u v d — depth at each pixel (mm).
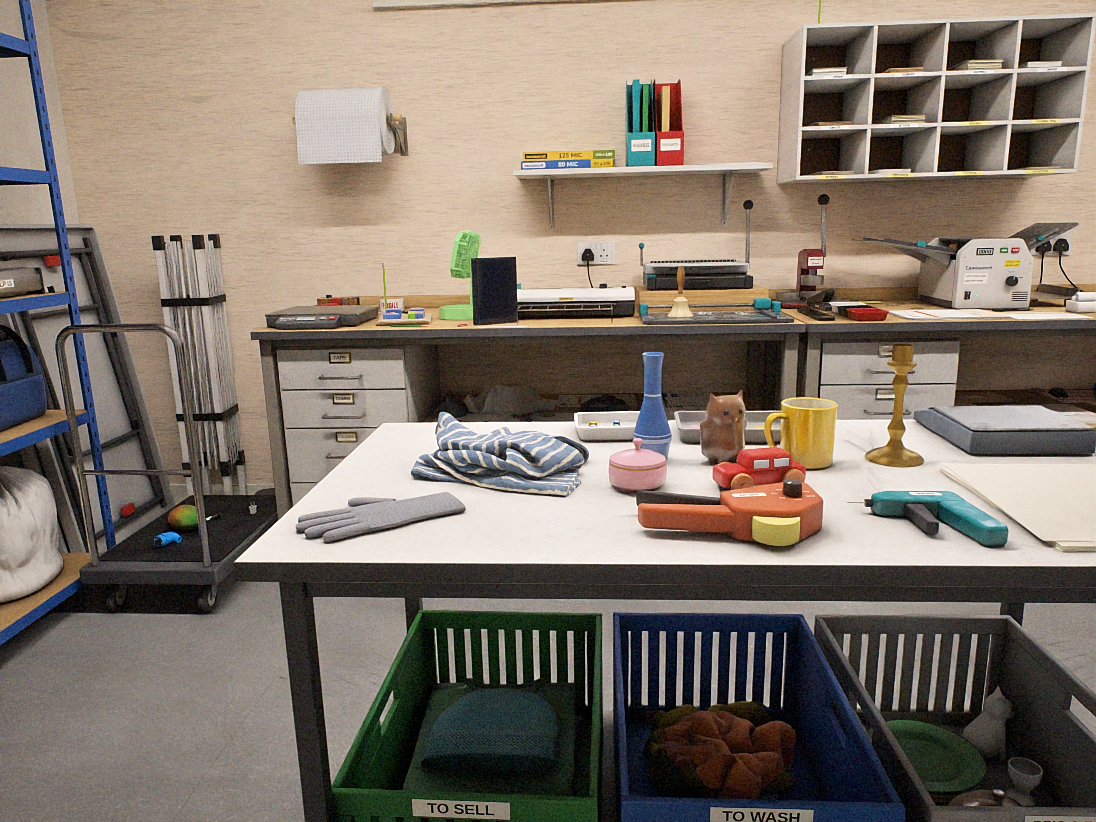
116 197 3161
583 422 1476
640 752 1475
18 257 2712
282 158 3085
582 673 1558
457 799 1044
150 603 2588
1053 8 2799
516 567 891
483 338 2533
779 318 2439
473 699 1427
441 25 2937
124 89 3062
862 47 2691
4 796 1709
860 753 1145
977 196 2959
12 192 2829
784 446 1213
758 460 1093
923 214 2986
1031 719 1397
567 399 3077
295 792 1700
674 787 1354
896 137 2925
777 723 1297
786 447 1209
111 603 2499
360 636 2347
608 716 1606
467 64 2963
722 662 1536
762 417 1455
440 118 3014
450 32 2941
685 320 2452
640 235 3068
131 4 2988
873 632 1495
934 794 1313
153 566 2464
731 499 956
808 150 2953
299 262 3176
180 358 2298
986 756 1427
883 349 2462
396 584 952
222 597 2618
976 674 1511
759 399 3188
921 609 2431
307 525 993
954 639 2254
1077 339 3057
